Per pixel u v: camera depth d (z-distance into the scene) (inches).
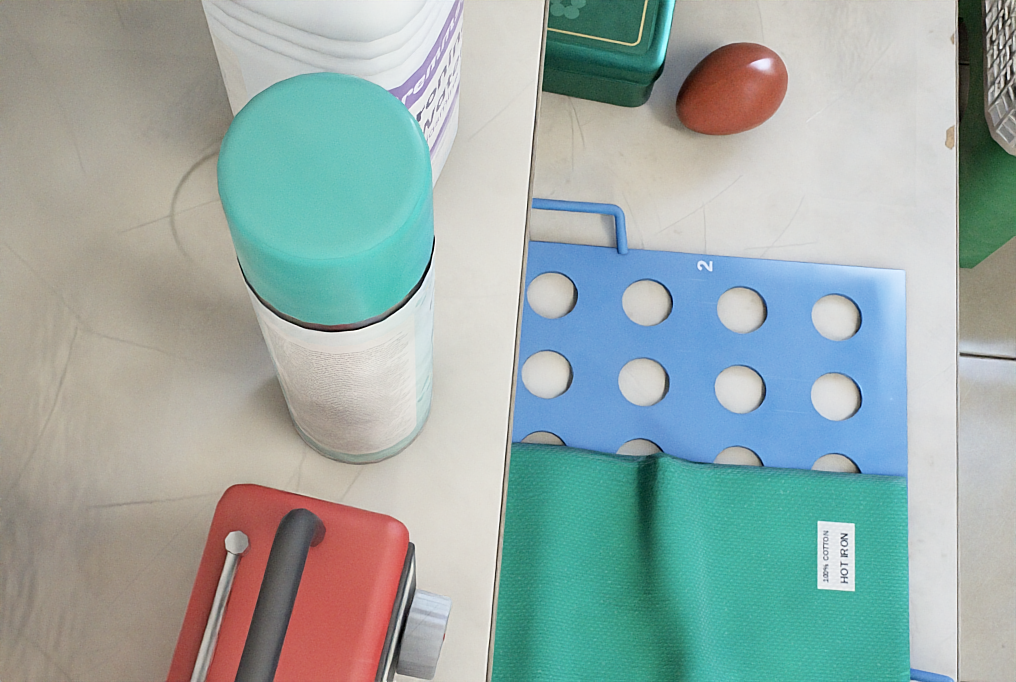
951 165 41.69
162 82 25.72
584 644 37.10
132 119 25.50
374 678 18.95
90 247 24.81
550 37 39.59
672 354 39.58
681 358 39.55
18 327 24.36
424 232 16.20
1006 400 73.64
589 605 37.37
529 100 25.91
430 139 23.03
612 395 39.18
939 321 40.35
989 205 69.09
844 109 42.04
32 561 23.30
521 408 38.98
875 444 39.10
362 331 17.33
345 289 15.92
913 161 41.67
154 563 23.37
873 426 39.24
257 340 24.47
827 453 38.98
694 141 41.57
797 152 41.60
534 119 25.87
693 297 40.06
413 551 19.49
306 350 18.10
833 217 41.09
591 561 37.70
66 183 25.12
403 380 20.24
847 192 41.32
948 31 42.89
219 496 23.71
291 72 19.91
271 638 17.29
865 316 40.11
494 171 25.51
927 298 40.52
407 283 16.81
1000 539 71.63
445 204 25.29
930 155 41.75
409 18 18.64
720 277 40.25
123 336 24.40
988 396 73.66
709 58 40.24
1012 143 63.32
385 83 19.84
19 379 24.12
